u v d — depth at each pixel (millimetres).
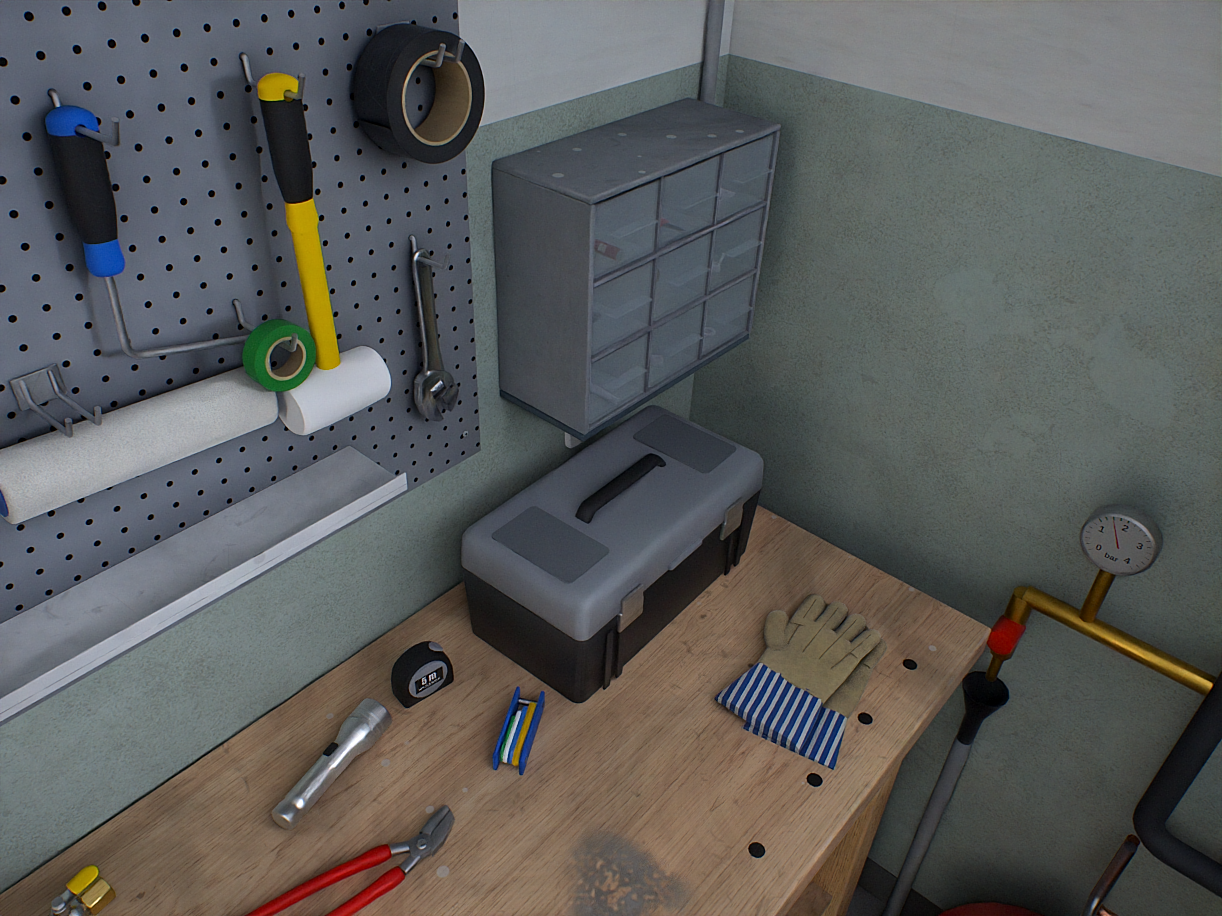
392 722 1162
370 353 935
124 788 1051
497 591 1175
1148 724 1347
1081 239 1123
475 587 1207
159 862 1008
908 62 1165
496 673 1229
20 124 680
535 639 1174
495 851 1033
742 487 1301
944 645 1299
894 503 1472
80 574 870
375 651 1250
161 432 807
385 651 1251
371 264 973
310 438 1010
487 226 1109
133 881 991
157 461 814
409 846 1020
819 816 1083
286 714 1165
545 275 1091
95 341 788
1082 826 1505
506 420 1291
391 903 983
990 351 1259
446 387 1098
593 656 1148
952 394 1324
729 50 1319
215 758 1112
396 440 1110
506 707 1187
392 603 1271
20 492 734
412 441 1132
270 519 953
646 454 1316
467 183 1057
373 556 1202
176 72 746
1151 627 1280
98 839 1026
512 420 1301
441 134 910
